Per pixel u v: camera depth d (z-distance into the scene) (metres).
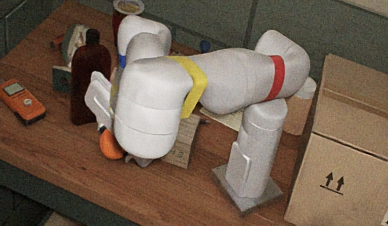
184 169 1.290
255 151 1.169
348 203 1.156
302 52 1.061
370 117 1.160
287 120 1.443
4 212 1.861
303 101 1.411
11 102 1.309
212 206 1.223
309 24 1.503
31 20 1.673
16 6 1.574
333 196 1.159
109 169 1.247
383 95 1.229
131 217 1.193
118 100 0.744
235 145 1.208
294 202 1.199
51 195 1.316
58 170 1.217
